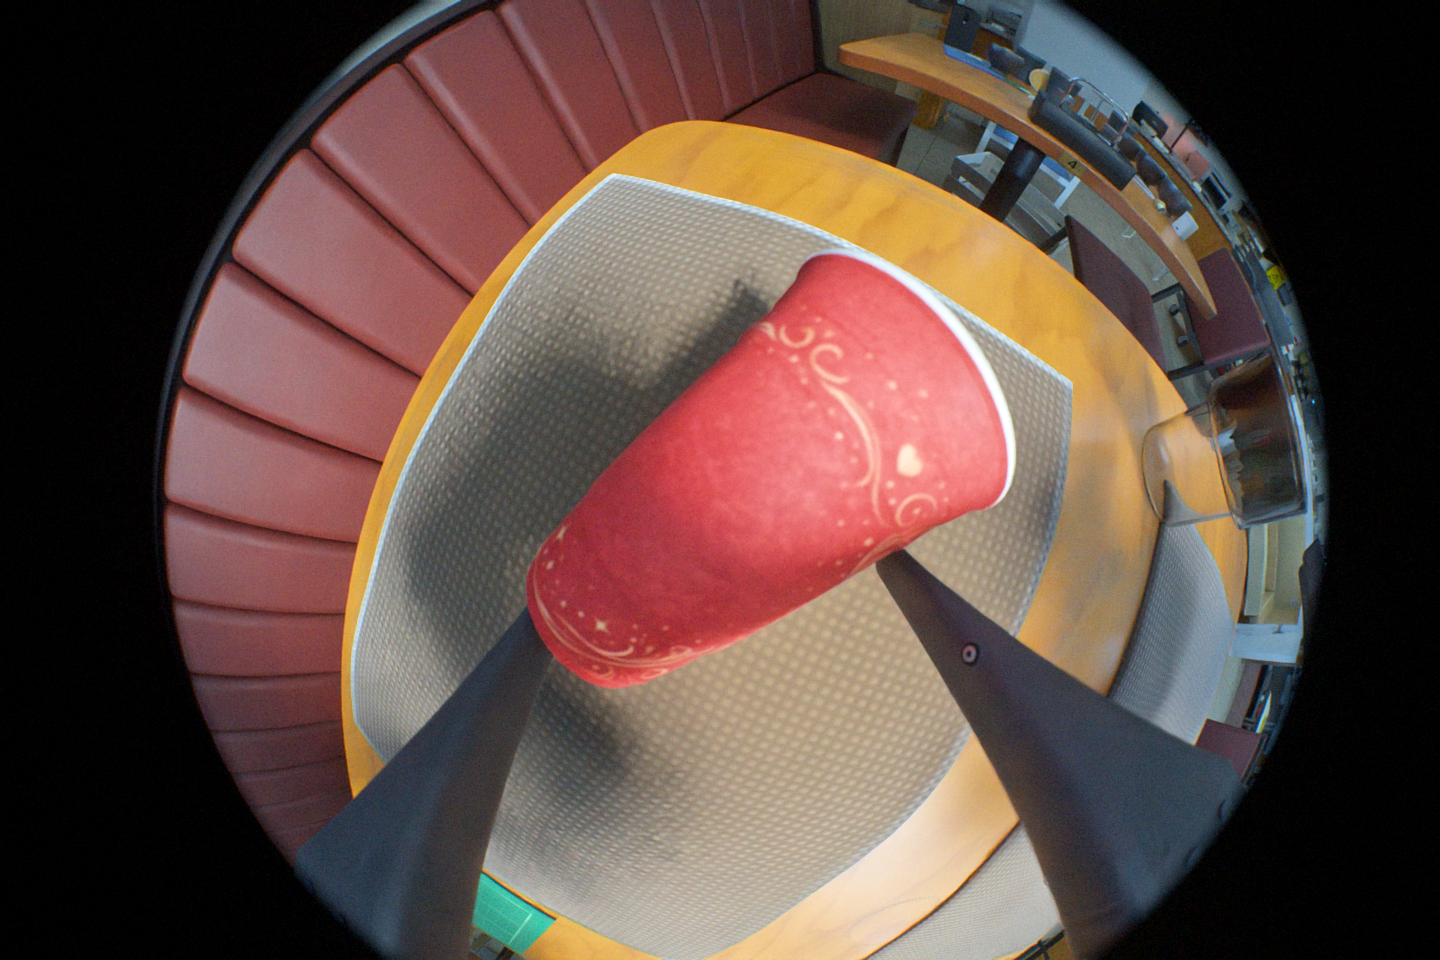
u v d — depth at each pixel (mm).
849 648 116
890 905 92
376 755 113
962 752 108
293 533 232
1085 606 112
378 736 113
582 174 417
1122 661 104
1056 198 969
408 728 115
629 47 251
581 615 70
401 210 207
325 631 293
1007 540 117
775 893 97
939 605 68
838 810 105
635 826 108
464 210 292
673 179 155
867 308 54
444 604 124
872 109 559
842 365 56
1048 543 115
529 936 83
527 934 84
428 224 257
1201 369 305
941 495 61
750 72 487
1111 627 109
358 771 110
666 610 66
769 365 62
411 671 120
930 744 107
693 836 106
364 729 114
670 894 99
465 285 381
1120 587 111
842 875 100
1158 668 97
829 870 99
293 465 209
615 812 109
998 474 59
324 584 292
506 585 125
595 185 158
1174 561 106
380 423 342
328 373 227
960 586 116
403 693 118
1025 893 76
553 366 136
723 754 112
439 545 128
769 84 554
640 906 97
